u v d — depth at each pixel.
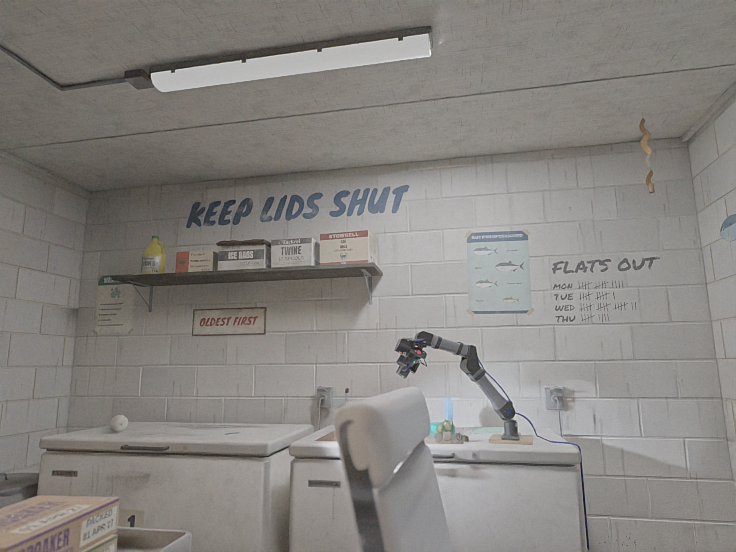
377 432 0.596
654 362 2.619
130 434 2.493
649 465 2.542
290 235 3.179
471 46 1.976
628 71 2.158
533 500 1.932
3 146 2.827
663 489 2.511
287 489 2.377
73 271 3.388
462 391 2.795
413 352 2.129
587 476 2.595
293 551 2.086
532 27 1.868
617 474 2.564
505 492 1.957
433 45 1.968
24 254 3.012
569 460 1.927
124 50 1.979
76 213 3.439
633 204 2.781
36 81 2.188
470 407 2.770
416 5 1.747
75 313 3.388
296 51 1.948
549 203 2.876
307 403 2.965
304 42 1.941
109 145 2.828
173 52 1.995
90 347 3.337
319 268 2.780
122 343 3.292
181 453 2.283
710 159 2.538
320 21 1.824
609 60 2.077
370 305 2.990
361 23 1.837
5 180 2.909
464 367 2.168
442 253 2.959
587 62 2.090
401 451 0.648
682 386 2.574
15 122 2.552
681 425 2.544
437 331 2.881
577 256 2.793
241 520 2.153
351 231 2.819
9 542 0.768
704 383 2.556
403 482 0.685
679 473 2.508
